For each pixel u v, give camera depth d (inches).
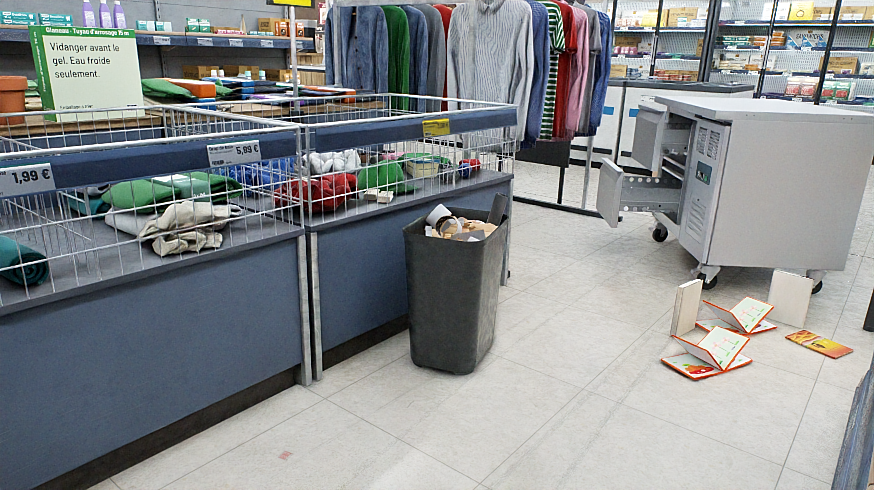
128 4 179.17
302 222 70.28
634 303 105.85
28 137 73.89
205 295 62.64
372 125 75.44
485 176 102.95
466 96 111.52
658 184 136.90
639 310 103.00
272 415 70.72
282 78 212.83
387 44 129.01
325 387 76.86
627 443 67.58
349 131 72.53
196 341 62.99
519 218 157.79
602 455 65.43
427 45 139.16
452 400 74.86
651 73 304.73
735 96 199.46
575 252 132.10
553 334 93.25
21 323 49.54
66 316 52.21
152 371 59.78
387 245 83.77
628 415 72.85
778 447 67.68
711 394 77.94
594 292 110.20
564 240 140.35
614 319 99.20
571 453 65.60
